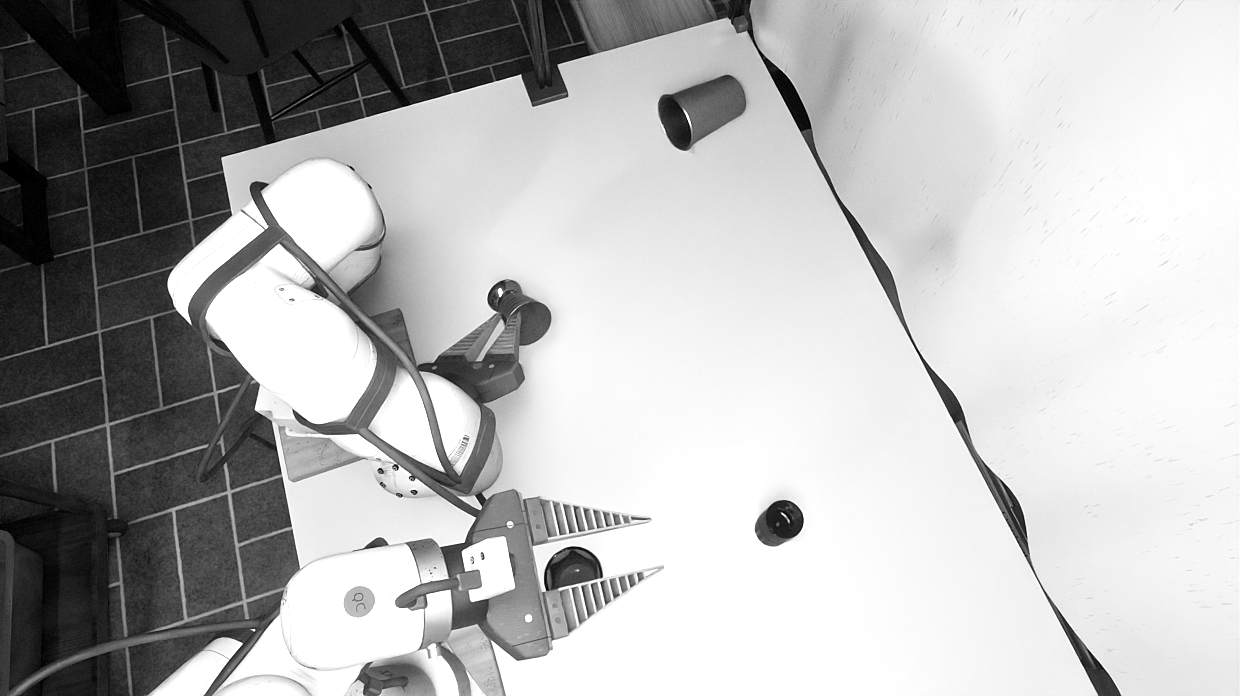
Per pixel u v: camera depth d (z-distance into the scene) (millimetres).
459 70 2344
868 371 1047
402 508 975
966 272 897
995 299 860
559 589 607
